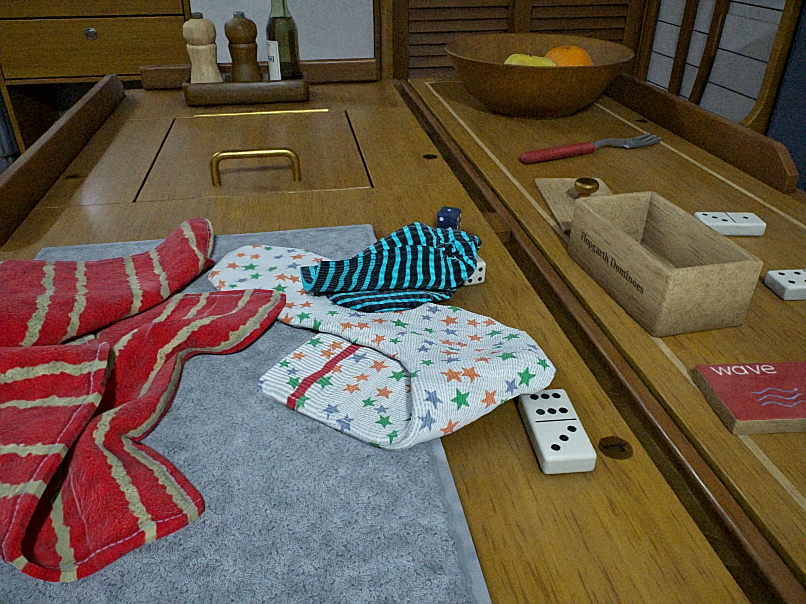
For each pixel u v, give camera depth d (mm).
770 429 334
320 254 507
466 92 984
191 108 905
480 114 875
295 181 657
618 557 272
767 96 1207
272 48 903
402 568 263
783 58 1174
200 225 493
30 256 514
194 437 330
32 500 262
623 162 707
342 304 416
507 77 787
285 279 448
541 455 312
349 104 922
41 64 2037
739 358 394
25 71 2039
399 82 1042
